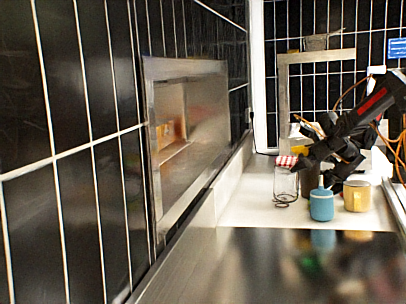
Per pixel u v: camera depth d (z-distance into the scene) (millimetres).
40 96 544
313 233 1384
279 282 1089
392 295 1018
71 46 619
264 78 3792
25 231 511
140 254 858
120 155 774
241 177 2124
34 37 537
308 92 3782
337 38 3666
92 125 672
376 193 1764
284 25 3728
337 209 1596
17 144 500
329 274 1119
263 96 3814
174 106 1996
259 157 2566
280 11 3716
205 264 1206
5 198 479
